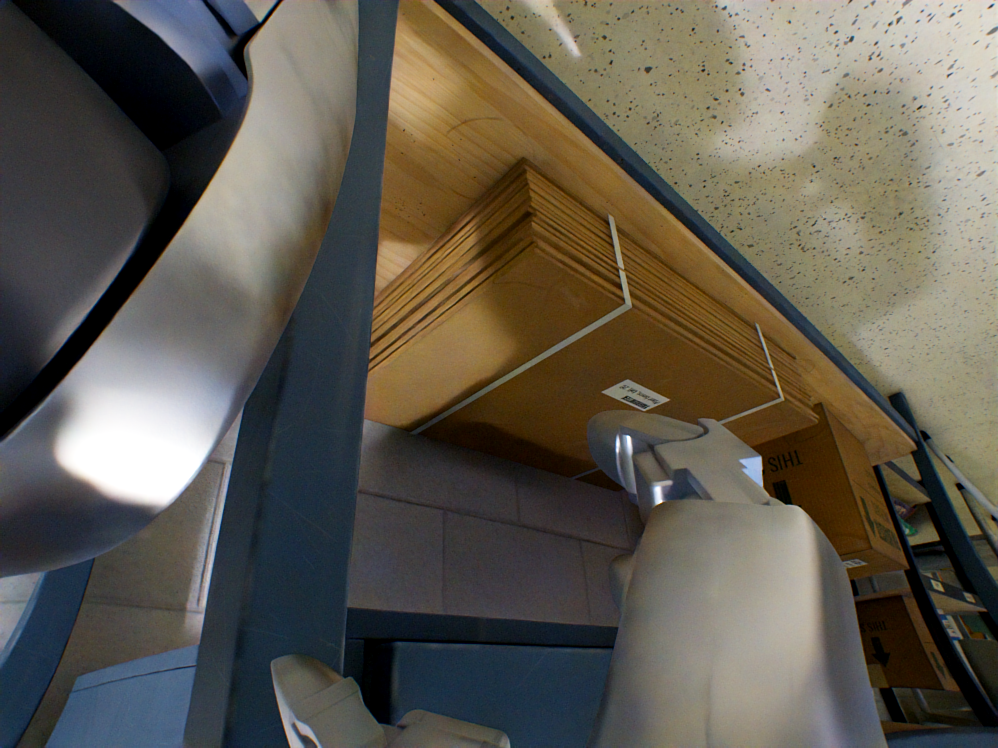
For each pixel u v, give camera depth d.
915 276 1.176
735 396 0.892
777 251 1.093
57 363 0.084
